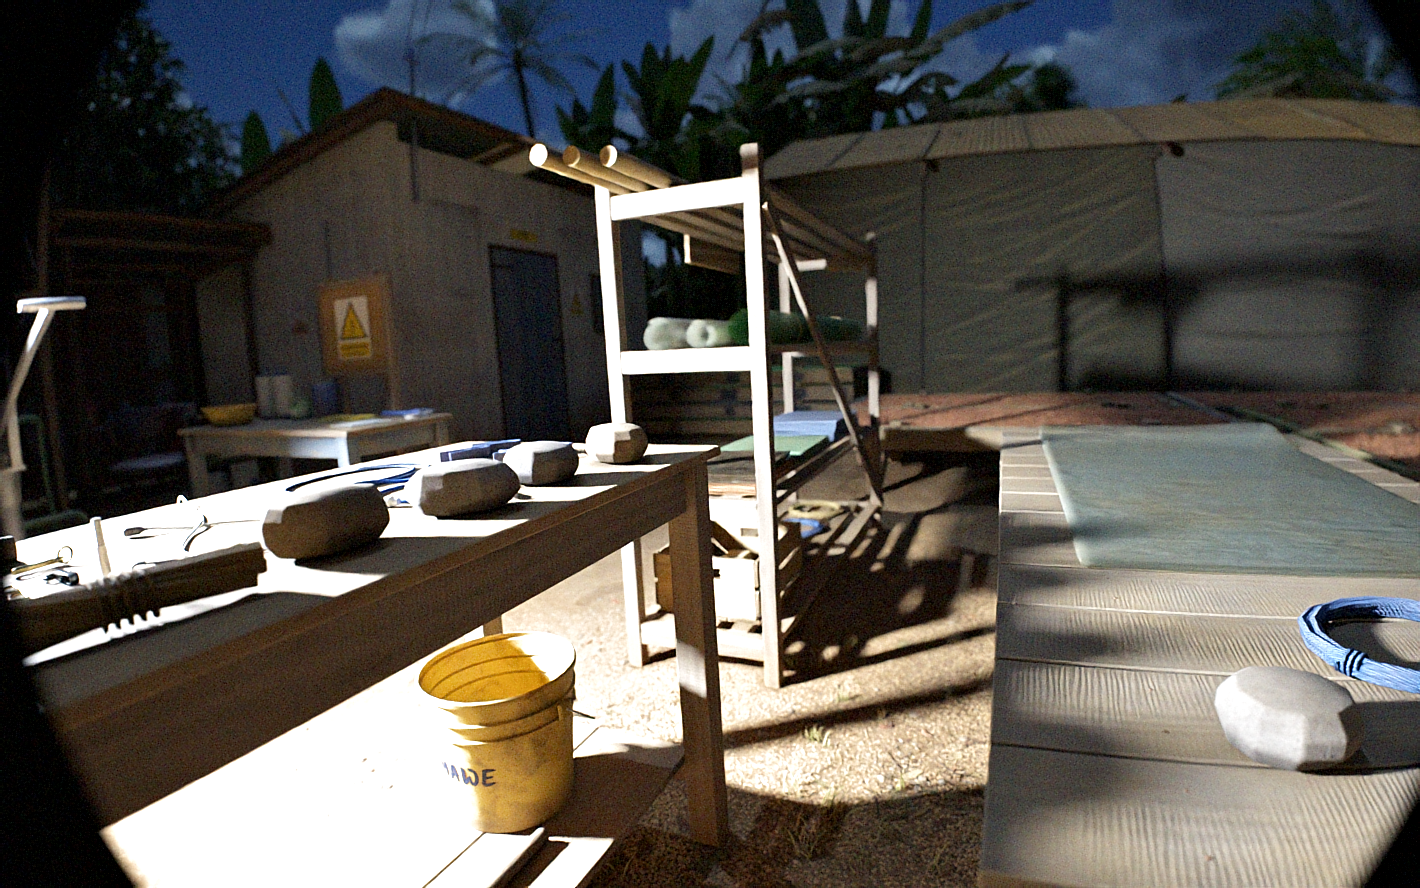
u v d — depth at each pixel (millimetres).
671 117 16493
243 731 457
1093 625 798
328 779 1473
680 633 1213
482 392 5948
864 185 7250
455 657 1176
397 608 602
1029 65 13541
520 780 1030
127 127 11163
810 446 2502
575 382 7255
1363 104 6641
